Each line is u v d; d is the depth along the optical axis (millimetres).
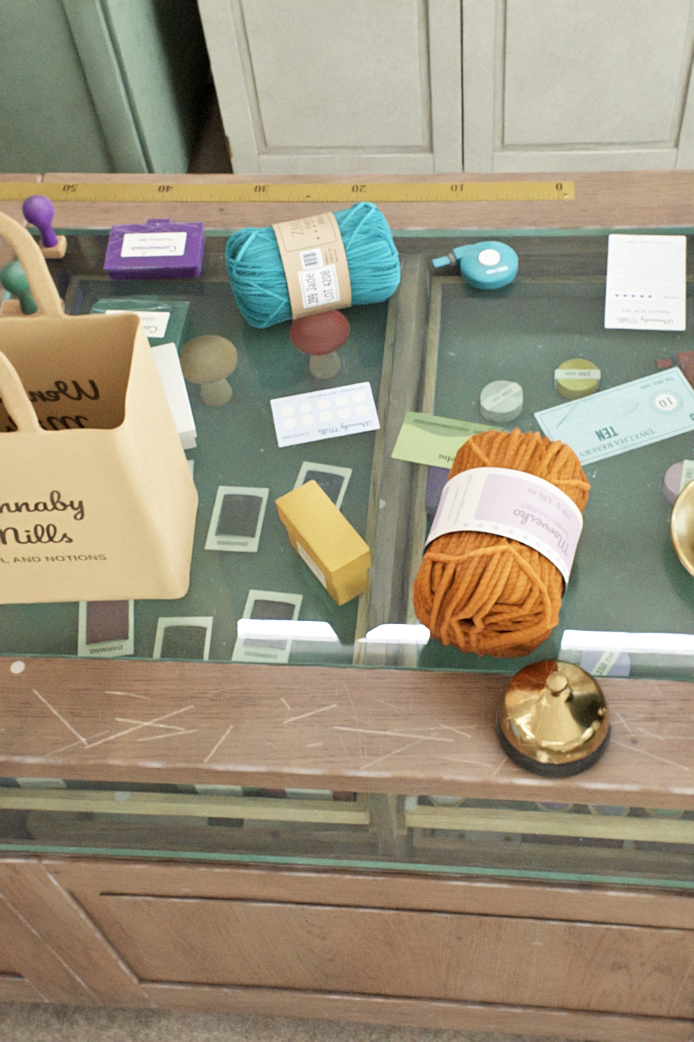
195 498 1072
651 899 1159
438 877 1178
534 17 2228
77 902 1336
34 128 2303
